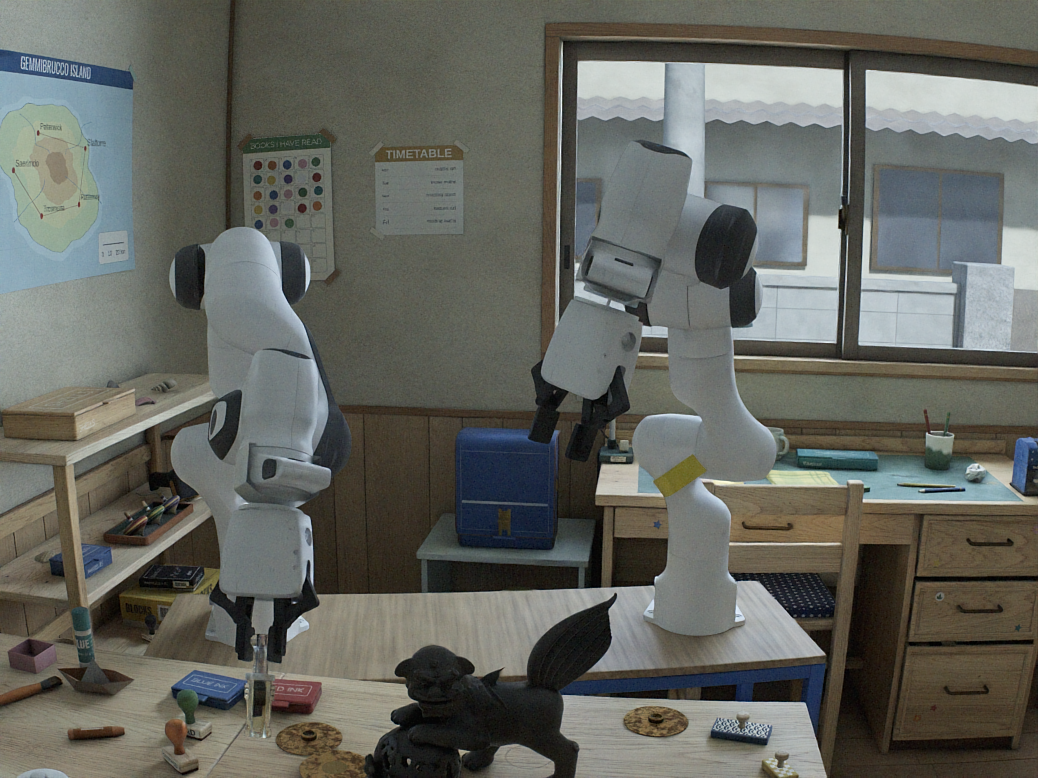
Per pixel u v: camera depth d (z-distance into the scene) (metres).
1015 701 2.510
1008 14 2.728
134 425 1.957
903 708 2.541
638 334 1.100
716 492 2.327
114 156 2.331
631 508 2.519
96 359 2.313
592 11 2.861
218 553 3.082
